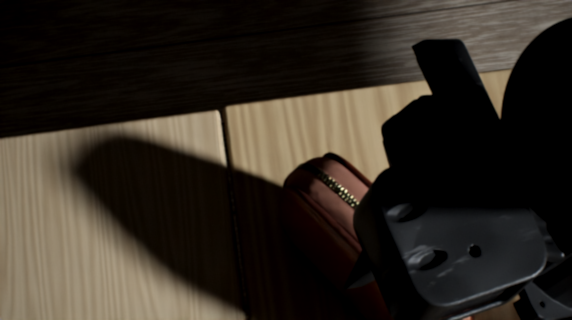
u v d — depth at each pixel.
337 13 1.736
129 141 0.841
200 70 1.710
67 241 0.817
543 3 1.734
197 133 0.842
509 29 1.721
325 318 0.795
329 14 1.736
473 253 0.476
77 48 1.727
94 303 0.802
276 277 0.805
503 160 0.487
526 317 0.527
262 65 1.711
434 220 0.473
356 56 1.712
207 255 0.811
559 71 0.441
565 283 0.526
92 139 0.843
